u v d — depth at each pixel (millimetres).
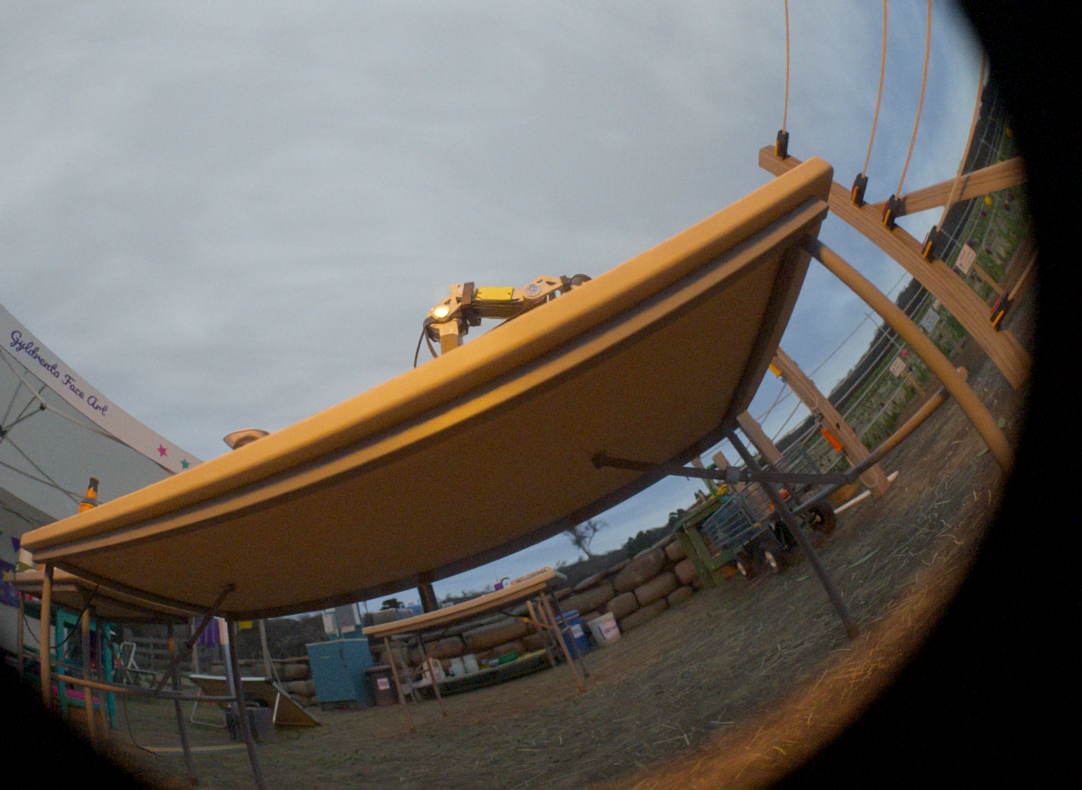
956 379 179
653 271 386
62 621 886
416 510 572
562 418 505
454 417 383
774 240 371
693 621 1683
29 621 1328
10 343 1206
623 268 403
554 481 660
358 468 383
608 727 675
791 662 438
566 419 511
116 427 1791
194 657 3327
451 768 668
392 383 411
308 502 471
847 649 301
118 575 562
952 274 598
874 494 1113
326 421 405
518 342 391
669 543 3511
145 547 478
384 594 853
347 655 3066
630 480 845
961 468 433
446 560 840
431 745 989
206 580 633
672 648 1317
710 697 541
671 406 620
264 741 1105
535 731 884
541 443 535
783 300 479
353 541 605
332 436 394
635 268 397
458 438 458
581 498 799
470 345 409
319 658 3062
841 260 338
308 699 3186
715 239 382
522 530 830
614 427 586
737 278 379
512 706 1458
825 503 1427
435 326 840
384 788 536
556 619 2907
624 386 505
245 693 1721
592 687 1282
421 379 401
